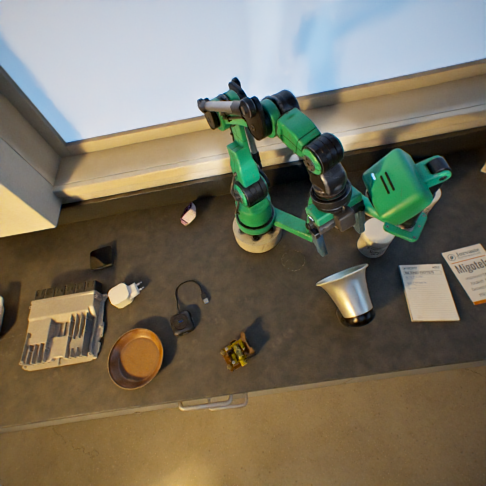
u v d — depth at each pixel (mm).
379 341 720
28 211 809
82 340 793
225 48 751
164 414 1531
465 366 1252
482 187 882
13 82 759
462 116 824
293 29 732
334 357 717
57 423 1382
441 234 829
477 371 1438
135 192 950
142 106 860
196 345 775
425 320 721
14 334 859
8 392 783
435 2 721
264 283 831
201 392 720
